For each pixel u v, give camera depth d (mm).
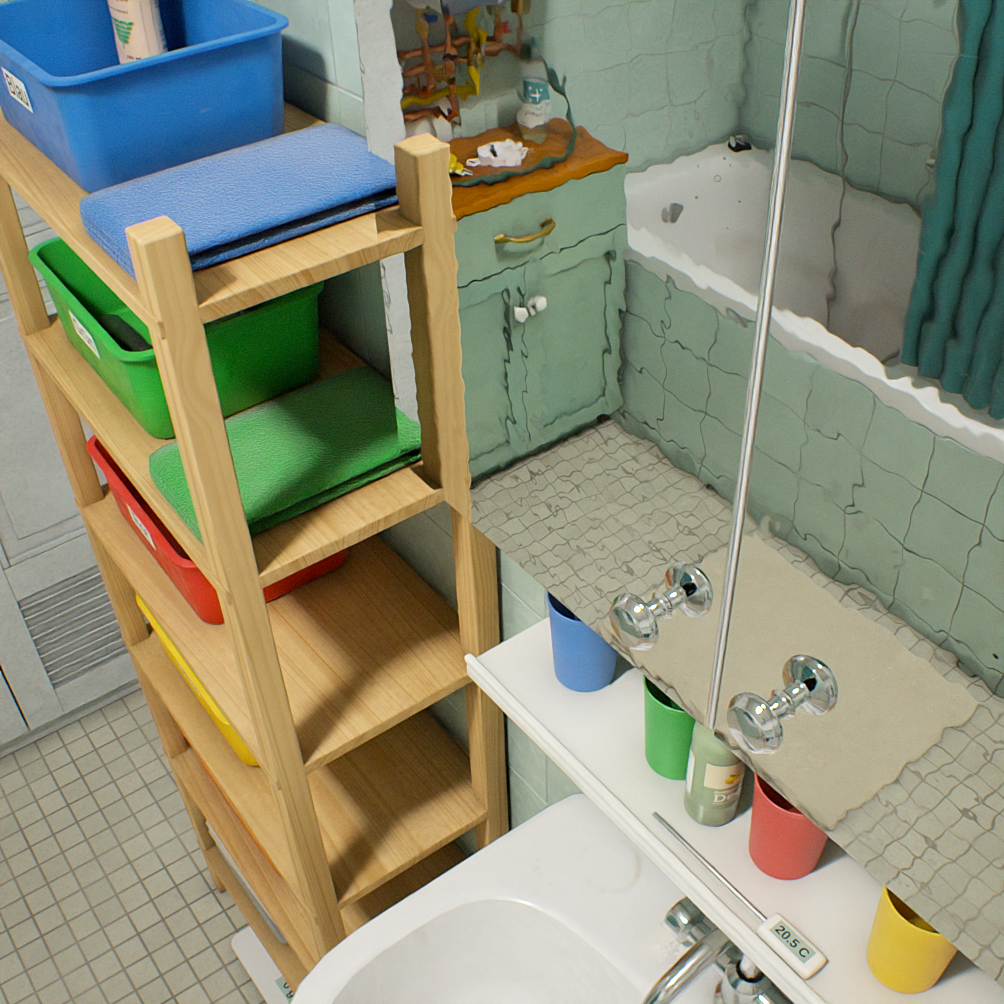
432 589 1315
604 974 1048
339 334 1254
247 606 967
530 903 1079
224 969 1922
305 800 1154
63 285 1142
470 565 1125
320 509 1023
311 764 1130
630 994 1023
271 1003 1847
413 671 1218
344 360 1215
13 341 1843
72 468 1410
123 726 2349
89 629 2249
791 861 800
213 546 916
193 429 842
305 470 1031
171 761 1779
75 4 1105
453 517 1110
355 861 1334
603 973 1048
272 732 1069
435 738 1475
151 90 911
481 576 1142
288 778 1119
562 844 1127
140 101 910
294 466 1036
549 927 1079
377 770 1438
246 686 1039
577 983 1092
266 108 986
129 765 2270
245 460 1045
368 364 1223
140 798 2206
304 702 1188
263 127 995
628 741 927
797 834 775
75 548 2122
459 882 1096
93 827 2154
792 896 811
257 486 1015
